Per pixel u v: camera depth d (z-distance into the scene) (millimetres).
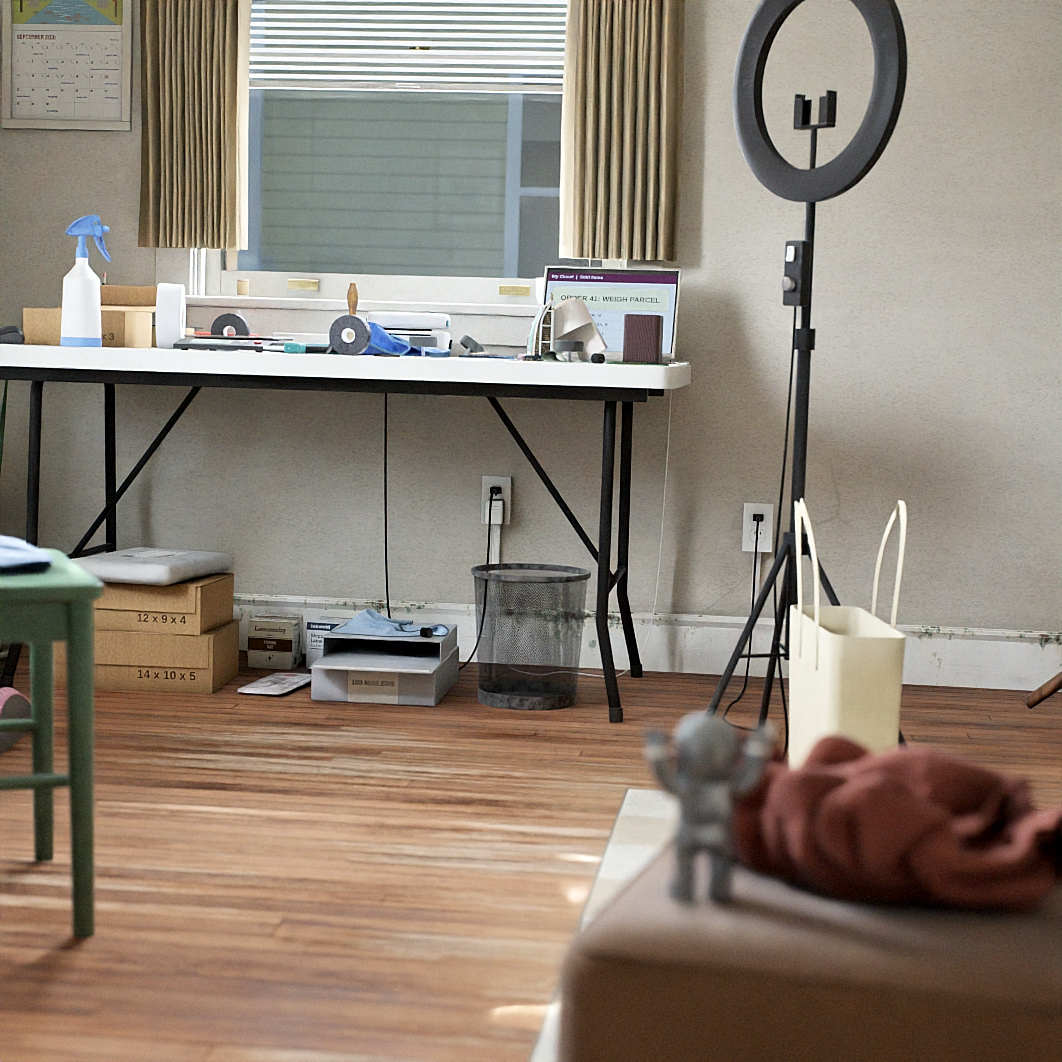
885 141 3522
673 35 4644
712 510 4788
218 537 4945
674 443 4786
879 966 1374
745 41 3787
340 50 4786
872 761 1591
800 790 1495
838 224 4694
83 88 4880
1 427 4703
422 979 2430
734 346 4748
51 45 4881
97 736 3835
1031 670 4712
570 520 4418
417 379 4080
